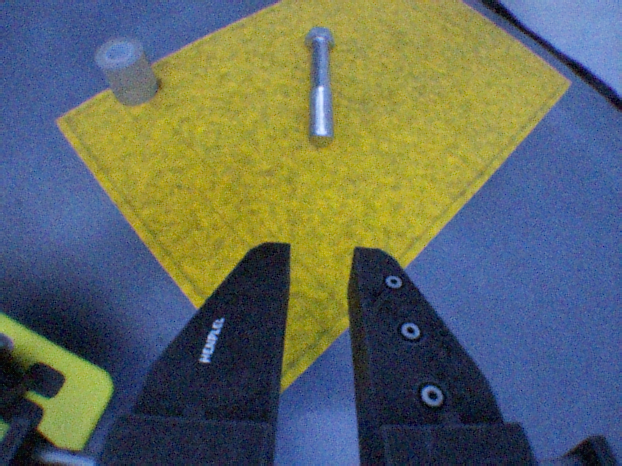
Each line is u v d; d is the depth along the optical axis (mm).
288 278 125
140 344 233
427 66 374
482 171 324
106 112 301
